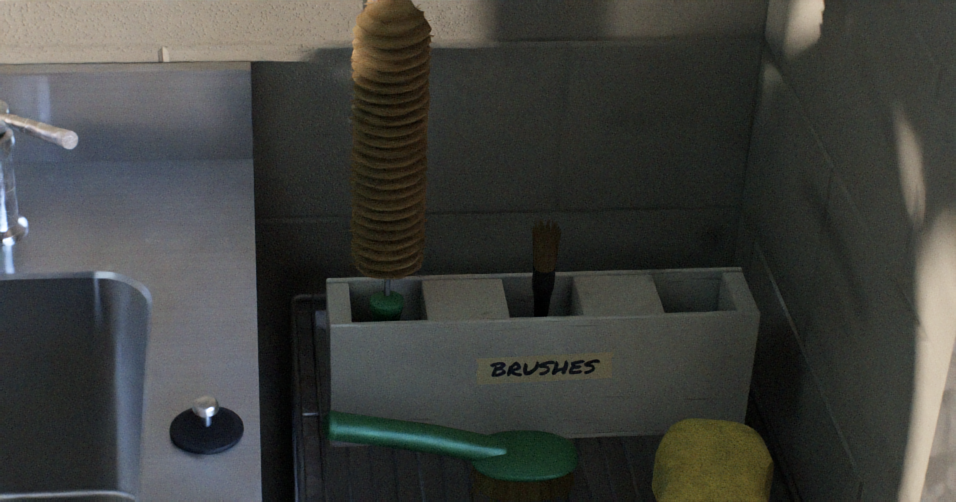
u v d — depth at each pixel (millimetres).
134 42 1861
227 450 1519
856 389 1669
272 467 2165
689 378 1782
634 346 1754
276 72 1896
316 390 1867
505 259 2049
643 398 1788
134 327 1743
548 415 1786
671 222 2049
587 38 1917
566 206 2021
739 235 2061
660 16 1912
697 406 1801
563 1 1890
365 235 1674
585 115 1964
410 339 1720
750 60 1951
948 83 1431
